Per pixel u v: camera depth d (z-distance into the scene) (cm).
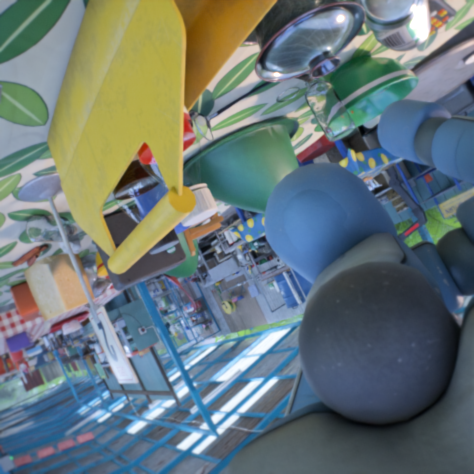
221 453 456.5
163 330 503.6
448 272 9.7
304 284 663.6
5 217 48.0
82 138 28.3
